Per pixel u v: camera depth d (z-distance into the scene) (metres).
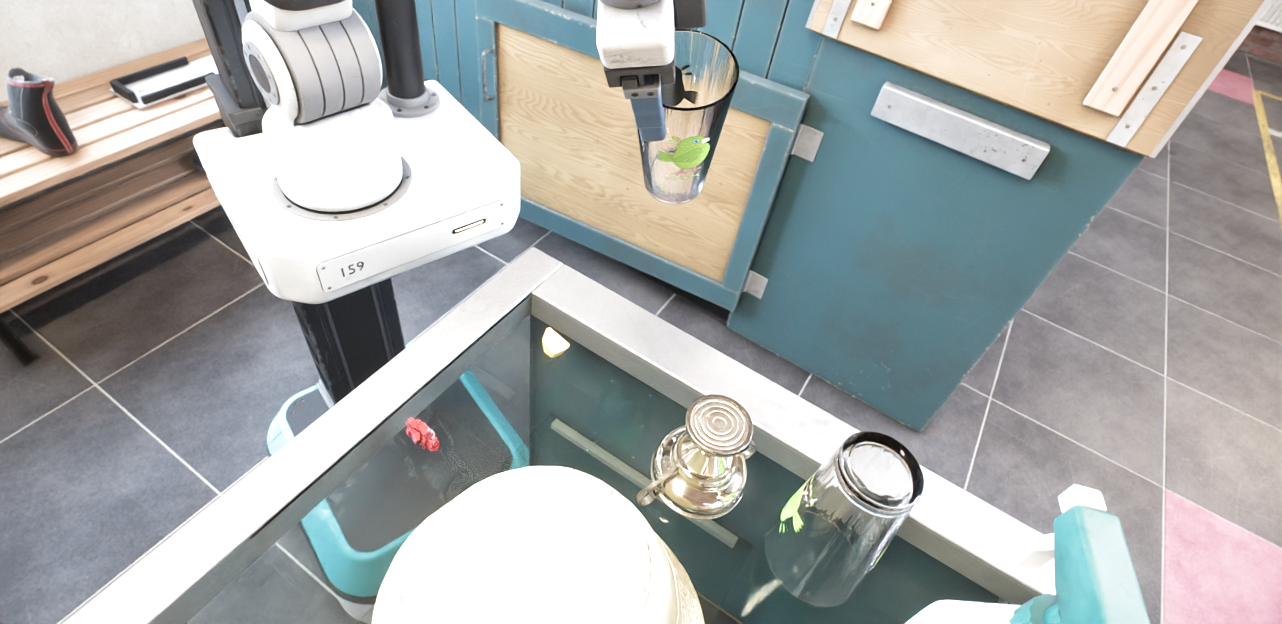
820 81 1.419
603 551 0.412
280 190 0.777
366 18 2.152
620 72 0.423
